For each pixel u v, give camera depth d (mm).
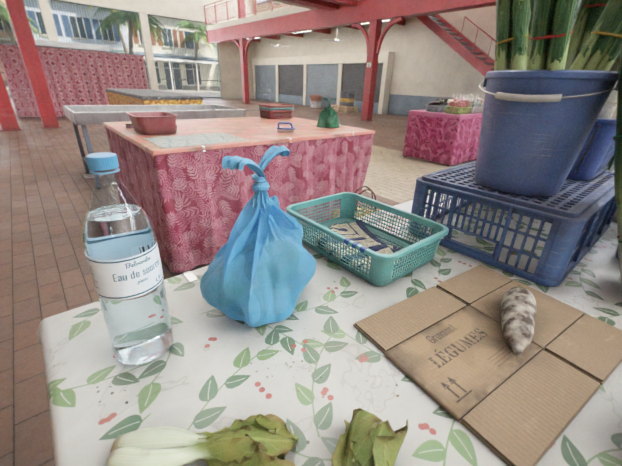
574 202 774
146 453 359
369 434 375
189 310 626
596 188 882
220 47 21268
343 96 16059
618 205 696
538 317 631
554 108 688
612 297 716
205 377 488
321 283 725
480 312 638
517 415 441
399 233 921
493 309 648
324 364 517
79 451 389
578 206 734
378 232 973
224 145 2216
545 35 645
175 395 459
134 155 2348
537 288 737
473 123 5840
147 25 18410
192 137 2419
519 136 741
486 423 429
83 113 3668
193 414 434
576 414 451
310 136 2675
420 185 920
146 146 2057
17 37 7376
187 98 6163
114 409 438
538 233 734
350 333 583
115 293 444
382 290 708
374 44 11424
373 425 388
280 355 531
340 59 16559
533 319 565
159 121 2440
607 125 855
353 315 629
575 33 874
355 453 367
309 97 19051
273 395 464
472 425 426
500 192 815
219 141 2307
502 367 515
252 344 551
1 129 7610
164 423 422
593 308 677
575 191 853
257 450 354
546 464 394
